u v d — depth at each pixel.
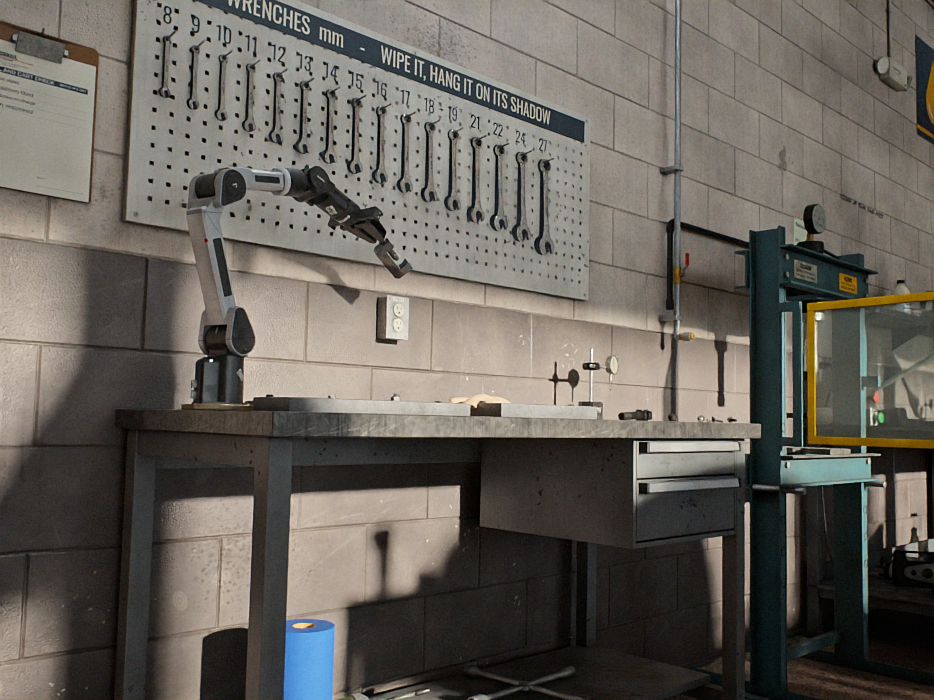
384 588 2.246
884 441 2.604
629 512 2.026
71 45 1.752
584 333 2.846
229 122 1.968
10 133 1.667
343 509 2.168
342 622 2.153
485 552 2.498
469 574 2.452
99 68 1.793
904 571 3.742
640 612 2.997
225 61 1.955
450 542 2.408
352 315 2.209
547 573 2.676
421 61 2.372
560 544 2.723
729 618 2.331
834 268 3.177
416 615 2.315
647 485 2.018
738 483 2.302
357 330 2.218
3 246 1.656
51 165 1.716
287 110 2.074
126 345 1.810
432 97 2.395
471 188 2.485
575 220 2.800
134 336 1.822
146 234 1.848
